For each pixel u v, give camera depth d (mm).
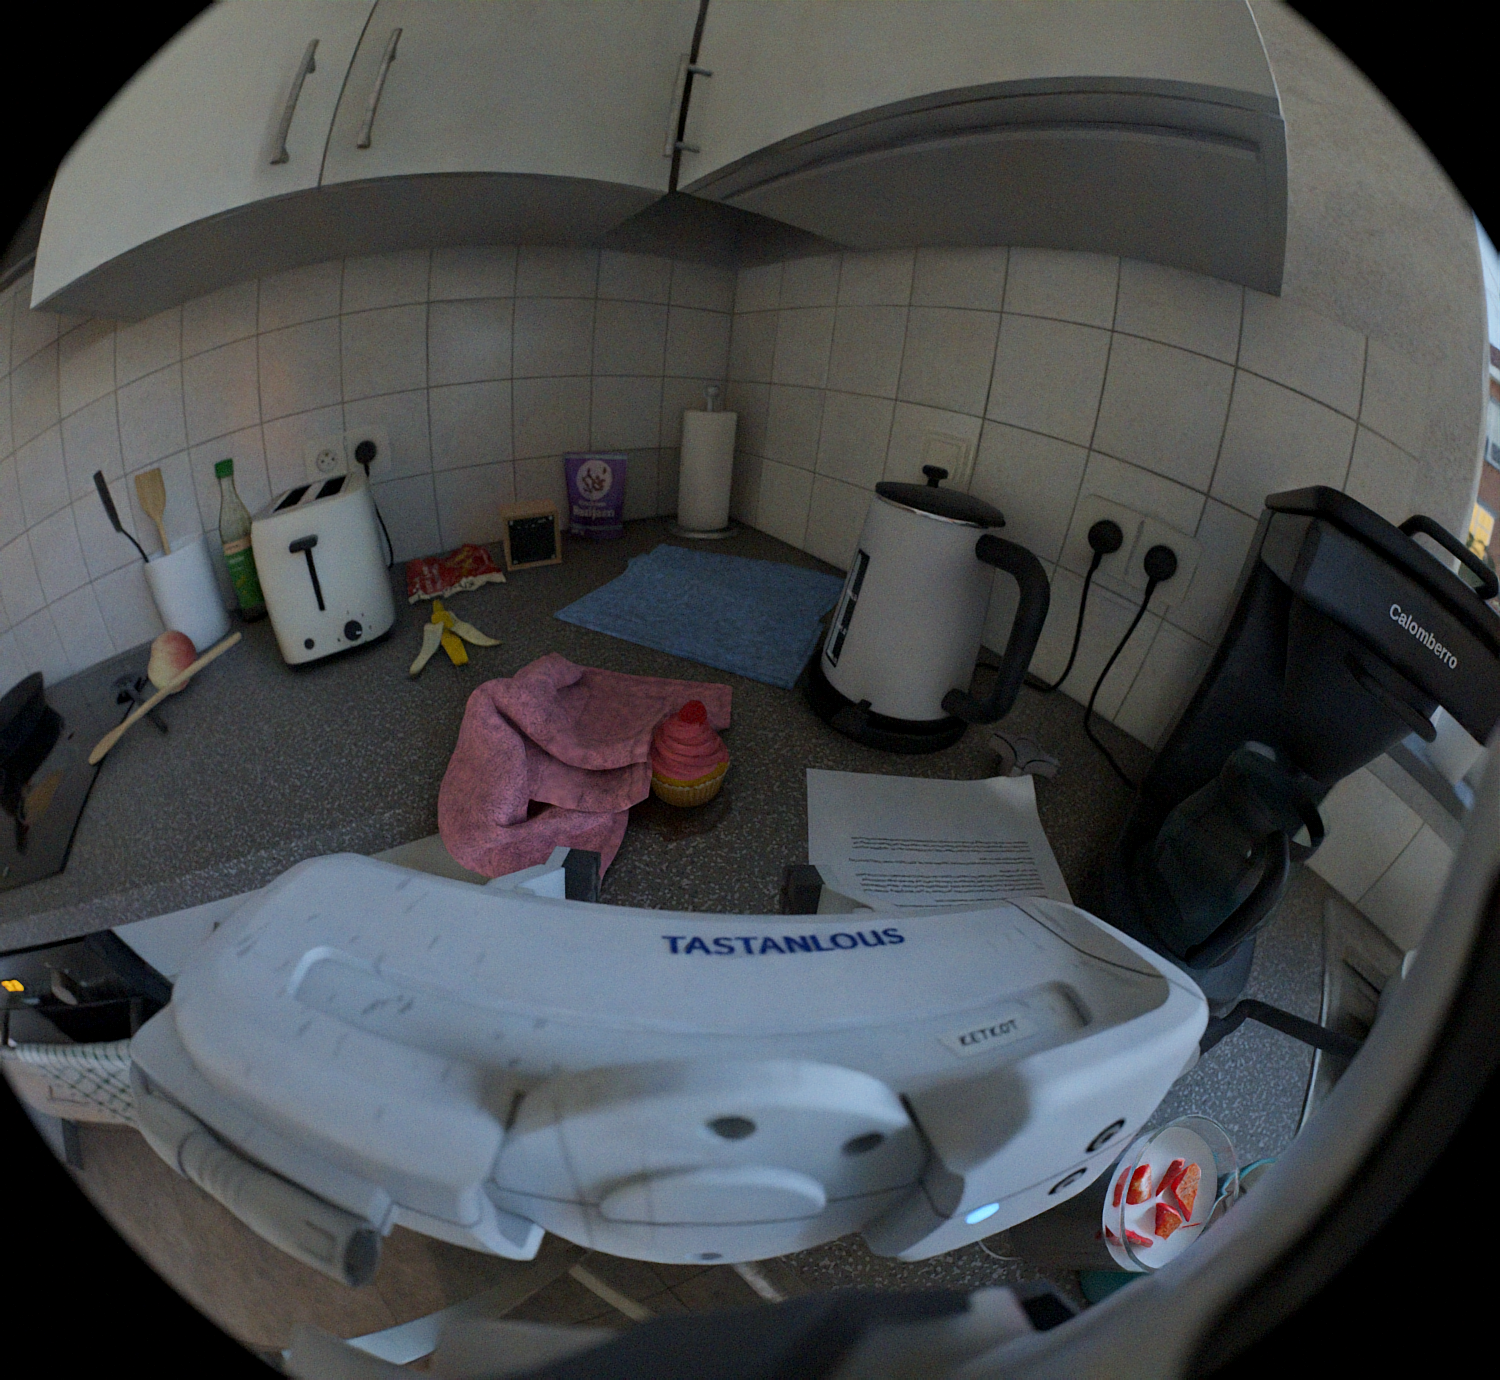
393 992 54
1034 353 446
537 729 328
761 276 750
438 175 257
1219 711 275
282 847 244
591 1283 283
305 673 423
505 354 651
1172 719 360
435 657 484
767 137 276
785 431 836
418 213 334
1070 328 396
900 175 302
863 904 123
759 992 73
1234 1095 119
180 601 365
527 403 722
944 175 279
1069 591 511
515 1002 60
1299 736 156
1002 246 410
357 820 286
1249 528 308
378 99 136
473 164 266
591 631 565
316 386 476
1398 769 175
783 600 680
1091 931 84
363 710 391
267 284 324
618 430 853
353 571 425
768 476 909
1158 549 377
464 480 723
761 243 725
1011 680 343
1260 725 244
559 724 345
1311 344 173
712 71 273
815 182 353
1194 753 299
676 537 892
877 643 405
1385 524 76
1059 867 319
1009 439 516
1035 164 208
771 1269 414
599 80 259
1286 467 252
